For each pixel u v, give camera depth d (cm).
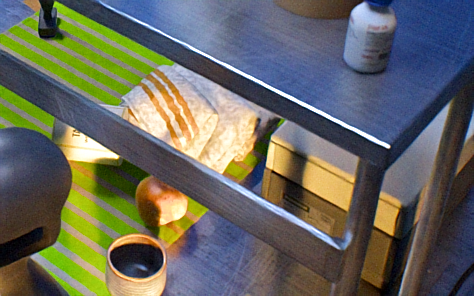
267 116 163.2
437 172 113.2
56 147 103.6
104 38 186.7
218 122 159.1
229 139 156.9
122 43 185.5
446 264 144.3
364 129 87.2
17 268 106.6
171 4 101.9
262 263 145.3
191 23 99.3
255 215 102.6
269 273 143.8
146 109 161.7
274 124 166.3
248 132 159.3
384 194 132.4
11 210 97.6
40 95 118.8
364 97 90.5
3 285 106.6
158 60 181.5
